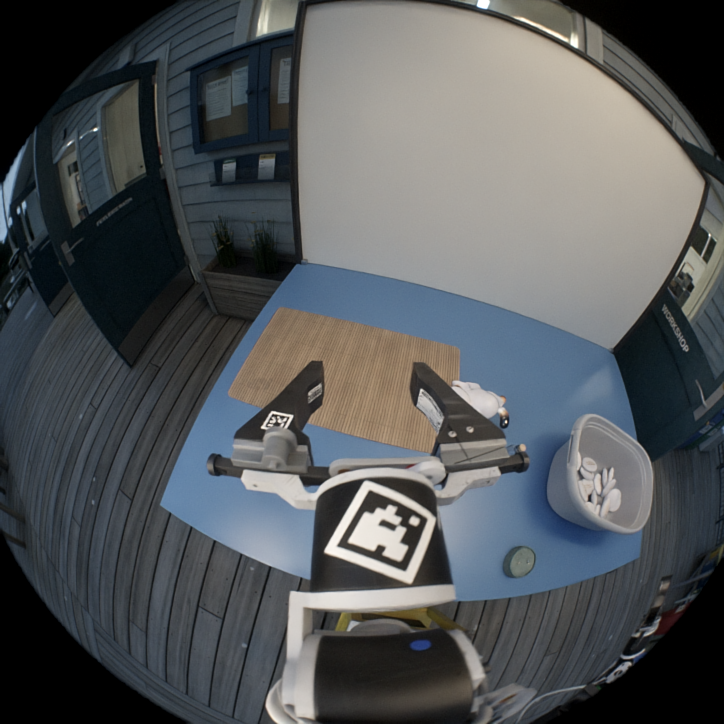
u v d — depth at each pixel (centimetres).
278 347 66.4
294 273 86.4
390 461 10.6
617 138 24.0
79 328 148.6
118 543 65.6
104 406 112.5
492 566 37.8
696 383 37.7
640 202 34.1
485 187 55.4
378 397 60.2
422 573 6.3
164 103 61.0
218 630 55.1
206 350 150.1
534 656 43.3
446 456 12.4
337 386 61.1
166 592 59.7
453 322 78.0
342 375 63.0
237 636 55.8
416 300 82.5
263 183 117.0
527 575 35.3
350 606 5.3
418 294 84.4
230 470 11.7
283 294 79.4
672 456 112.5
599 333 77.3
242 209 132.0
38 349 121.4
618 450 43.8
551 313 79.7
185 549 80.1
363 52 30.0
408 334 73.2
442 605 76.8
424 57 29.0
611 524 28.3
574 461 37.5
